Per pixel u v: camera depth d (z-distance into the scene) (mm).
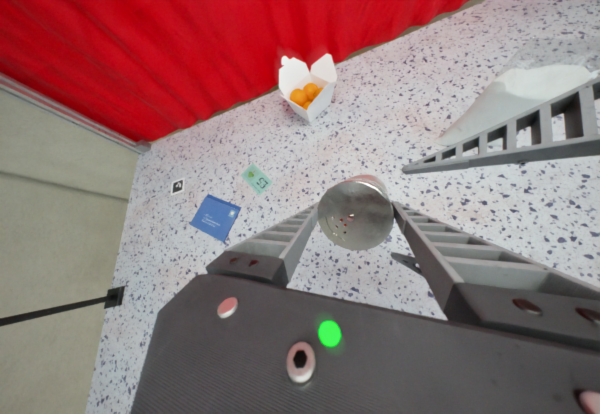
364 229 117
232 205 489
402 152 408
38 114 634
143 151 691
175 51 455
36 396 721
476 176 350
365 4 459
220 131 614
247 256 75
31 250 823
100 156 872
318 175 448
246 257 74
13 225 798
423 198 363
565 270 272
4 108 592
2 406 652
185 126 667
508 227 309
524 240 297
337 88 532
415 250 81
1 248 752
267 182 484
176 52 457
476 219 326
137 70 478
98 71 463
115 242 1142
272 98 598
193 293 50
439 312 296
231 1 396
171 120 636
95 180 1019
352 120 477
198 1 381
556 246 284
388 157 414
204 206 510
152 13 384
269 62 543
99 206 1123
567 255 277
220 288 50
